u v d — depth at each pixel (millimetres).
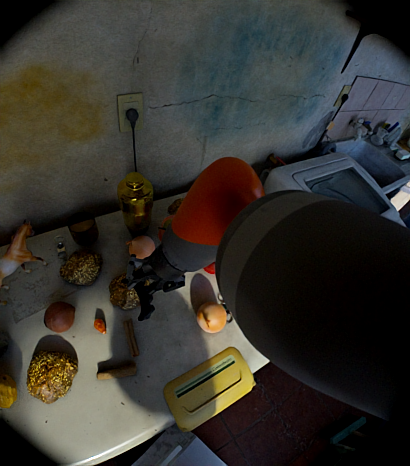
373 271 112
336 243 126
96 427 456
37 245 690
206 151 994
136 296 621
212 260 379
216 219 310
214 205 303
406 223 1370
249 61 760
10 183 661
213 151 1015
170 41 596
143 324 609
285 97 975
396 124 1554
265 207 179
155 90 687
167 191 1061
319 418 1265
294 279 126
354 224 133
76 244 716
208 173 324
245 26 655
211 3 561
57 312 518
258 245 154
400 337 102
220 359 584
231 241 185
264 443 1158
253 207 190
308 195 175
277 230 150
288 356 131
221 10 587
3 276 521
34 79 502
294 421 1244
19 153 614
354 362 112
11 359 498
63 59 504
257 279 143
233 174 301
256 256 151
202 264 392
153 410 497
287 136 1200
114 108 666
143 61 605
